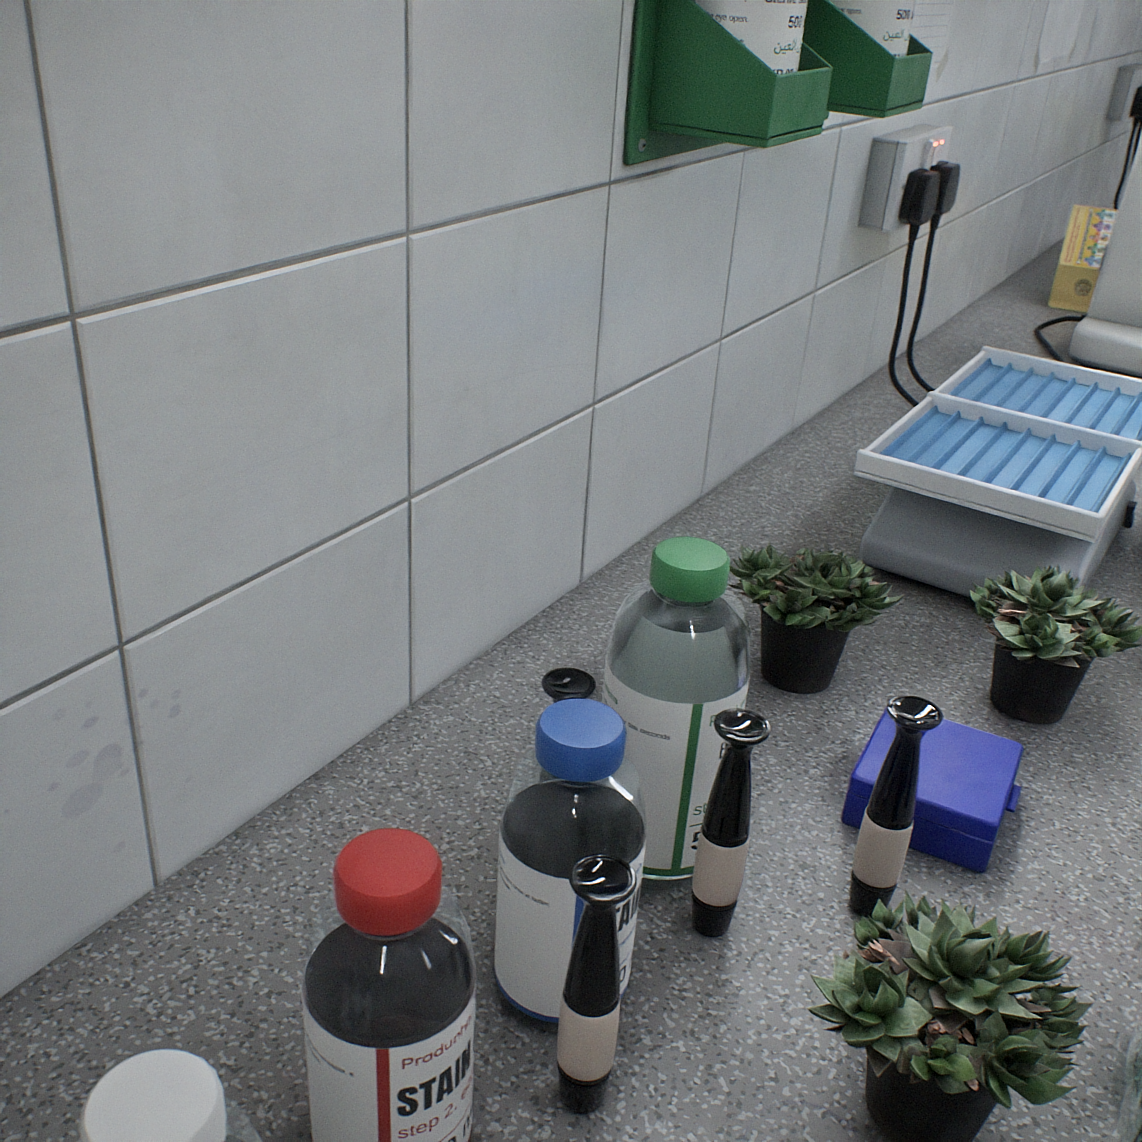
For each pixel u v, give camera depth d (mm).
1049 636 707
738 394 1040
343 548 636
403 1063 406
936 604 888
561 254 728
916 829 638
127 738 544
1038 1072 430
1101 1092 514
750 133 720
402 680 725
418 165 592
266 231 520
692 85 729
